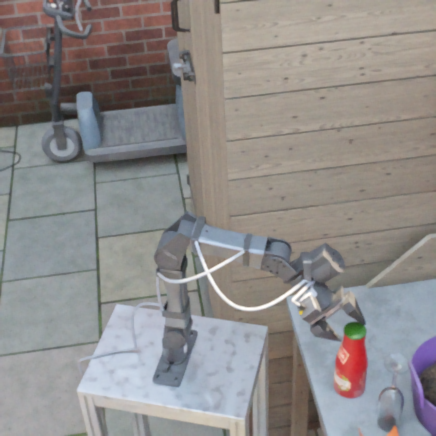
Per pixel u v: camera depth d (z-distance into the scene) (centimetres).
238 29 177.0
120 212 393.2
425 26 183.9
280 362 251.9
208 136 245.4
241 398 193.4
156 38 440.3
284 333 243.5
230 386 196.4
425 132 203.3
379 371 197.5
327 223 217.7
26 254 371.2
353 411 188.4
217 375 199.3
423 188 215.1
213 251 174.0
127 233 380.6
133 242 374.9
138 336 210.6
